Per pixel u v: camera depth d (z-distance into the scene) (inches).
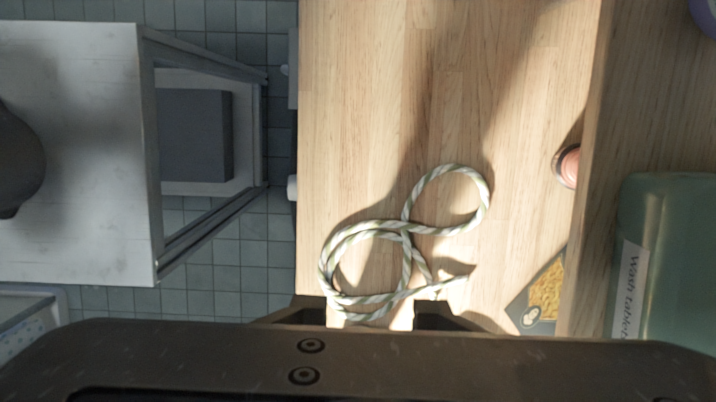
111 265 28.30
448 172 25.87
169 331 5.42
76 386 4.35
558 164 24.12
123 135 26.61
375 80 25.00
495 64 24.59
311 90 25.24
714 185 9.44
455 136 25.45
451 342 5.34
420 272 27.15
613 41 11.67
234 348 5.09
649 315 10.88
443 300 7.44
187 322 5.70
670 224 10.15
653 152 12.19
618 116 12.04
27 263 28.49
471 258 26.86
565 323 13.51
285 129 60.91
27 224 27.96
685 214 9.68
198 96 50.73
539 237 26.44
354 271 27.30
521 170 25.69
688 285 9.89
